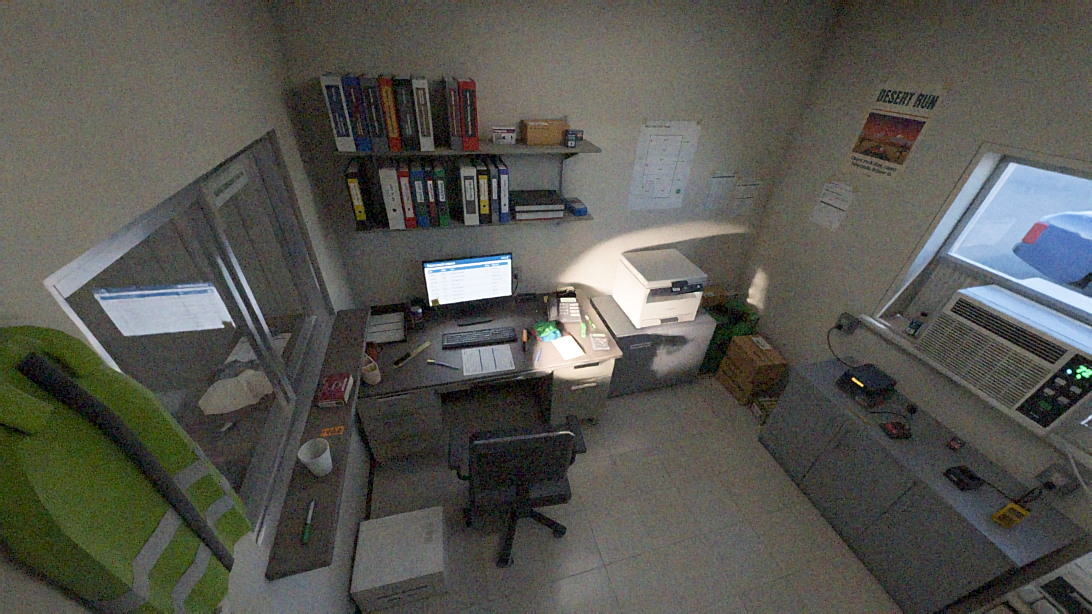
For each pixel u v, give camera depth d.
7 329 0.473
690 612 1.877
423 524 1.896
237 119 1.205
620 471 2.484
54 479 0.481
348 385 1.567
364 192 1.887
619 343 2.617
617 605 1.883
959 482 1.703
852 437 2.043
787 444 2.464
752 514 2.297
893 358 2.217
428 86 1.904
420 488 2.316
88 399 0.518
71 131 0.633
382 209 2.156
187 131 0.944
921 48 1.919
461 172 1.906
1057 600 1.269
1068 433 1.613
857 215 2.314
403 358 2.115
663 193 2.628
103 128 0.697
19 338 0.468
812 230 2.607
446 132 2.043
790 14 2.197
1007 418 1.776
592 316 2.597
